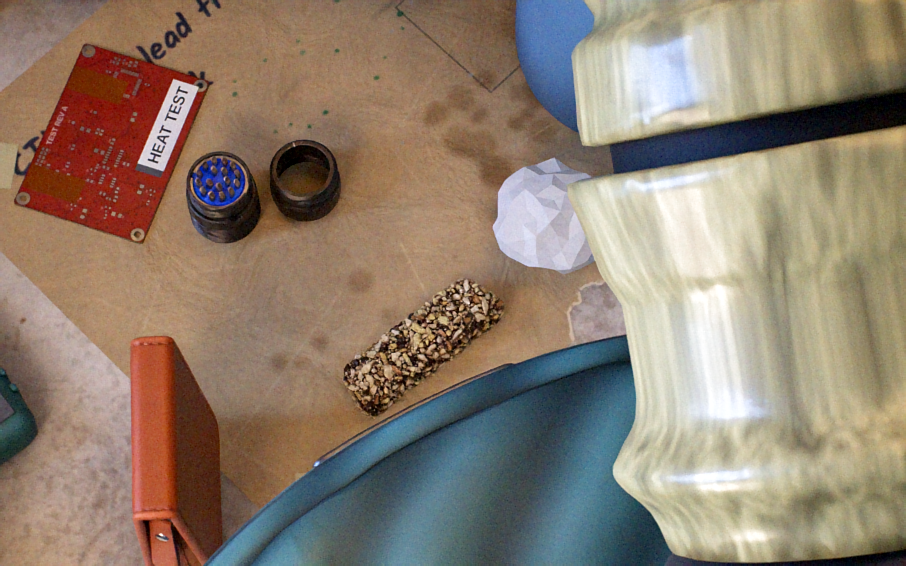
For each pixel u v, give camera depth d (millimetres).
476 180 1075
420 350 1028
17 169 1078
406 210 1070
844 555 419
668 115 422
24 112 1089
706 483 423
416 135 1084
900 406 413
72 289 1055
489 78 1095
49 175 1075
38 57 1101
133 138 1082
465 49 1101
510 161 1079
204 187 1038
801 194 409
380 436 606
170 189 1074
